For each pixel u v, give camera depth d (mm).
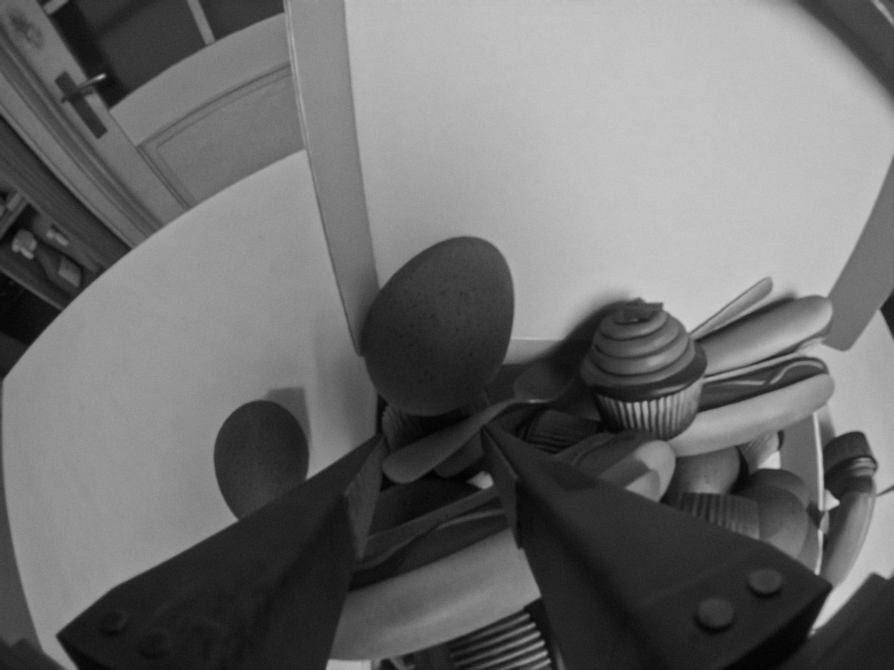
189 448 205
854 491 107
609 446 114
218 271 264
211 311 249
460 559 77
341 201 103
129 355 235
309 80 68
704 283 150
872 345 216
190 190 797
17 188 274
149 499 187
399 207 132
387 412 166
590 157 113
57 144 350
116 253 643
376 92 99
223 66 560
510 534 82
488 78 95
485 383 125
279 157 897
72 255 586
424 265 117
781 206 111
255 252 270
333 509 62
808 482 146
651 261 144
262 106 725
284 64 652
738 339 152
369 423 169
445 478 151
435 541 87
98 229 574
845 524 105
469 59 91
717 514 82
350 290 118
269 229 279
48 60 220
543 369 203
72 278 560
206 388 223
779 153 93
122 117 482
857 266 112
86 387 222
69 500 176
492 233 139
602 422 162
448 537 88
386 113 105
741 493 126
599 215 130
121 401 218
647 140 104
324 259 263
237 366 230
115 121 475
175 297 256
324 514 58
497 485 96
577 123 104
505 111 103
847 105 59
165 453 203
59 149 362
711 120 93
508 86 97
